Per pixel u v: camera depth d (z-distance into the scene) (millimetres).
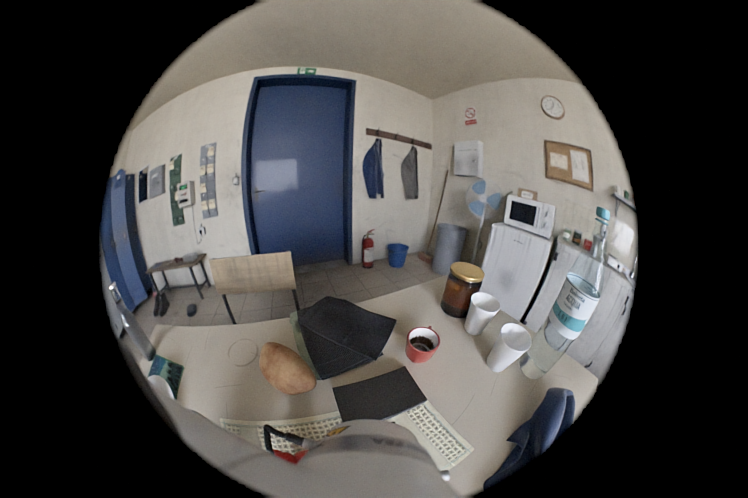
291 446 81
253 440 66
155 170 552
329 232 2164
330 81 1301
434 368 224
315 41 635
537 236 817
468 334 287
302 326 297
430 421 130
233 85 769
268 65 814
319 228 2085
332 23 404
